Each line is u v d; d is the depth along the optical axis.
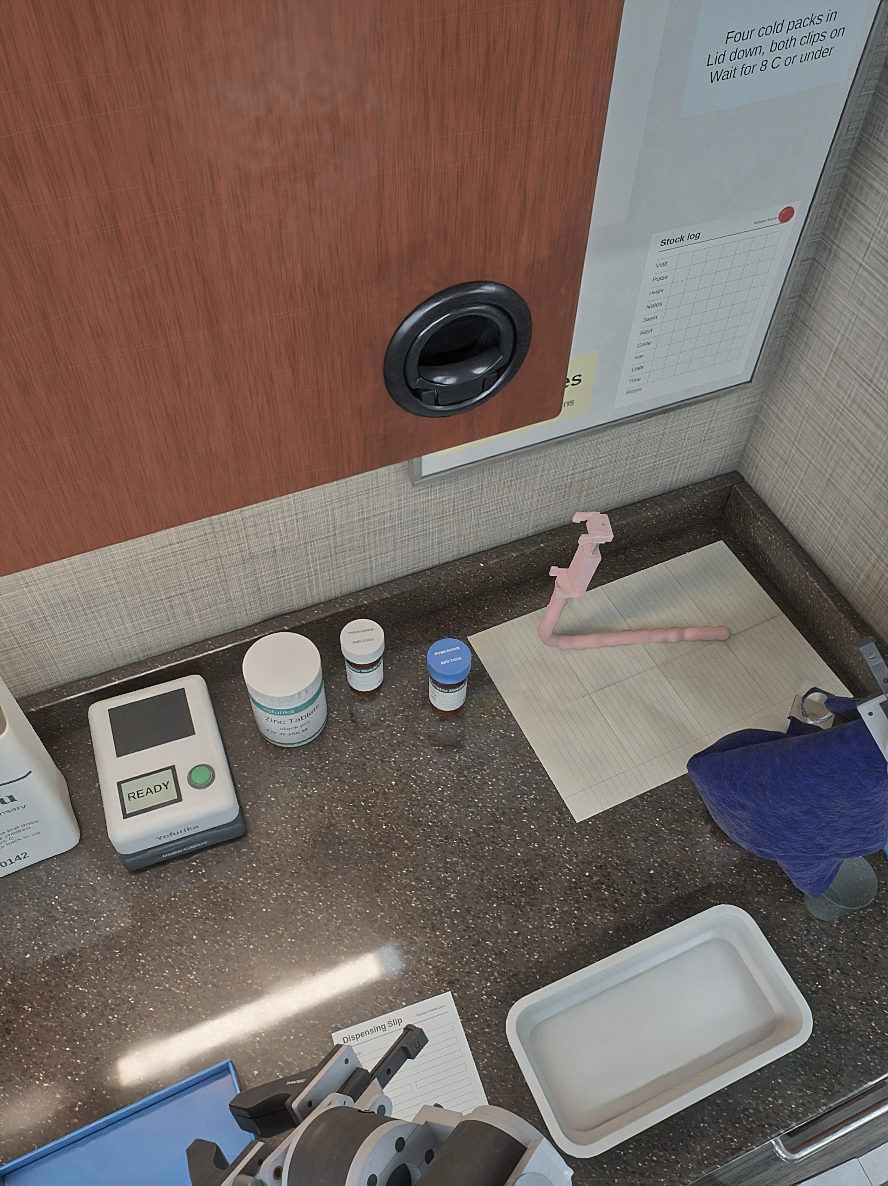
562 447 0.993
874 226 0.851
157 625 0.947
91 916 0.874
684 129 0.745
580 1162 0.766
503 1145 0.405
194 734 0.904
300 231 0.326
